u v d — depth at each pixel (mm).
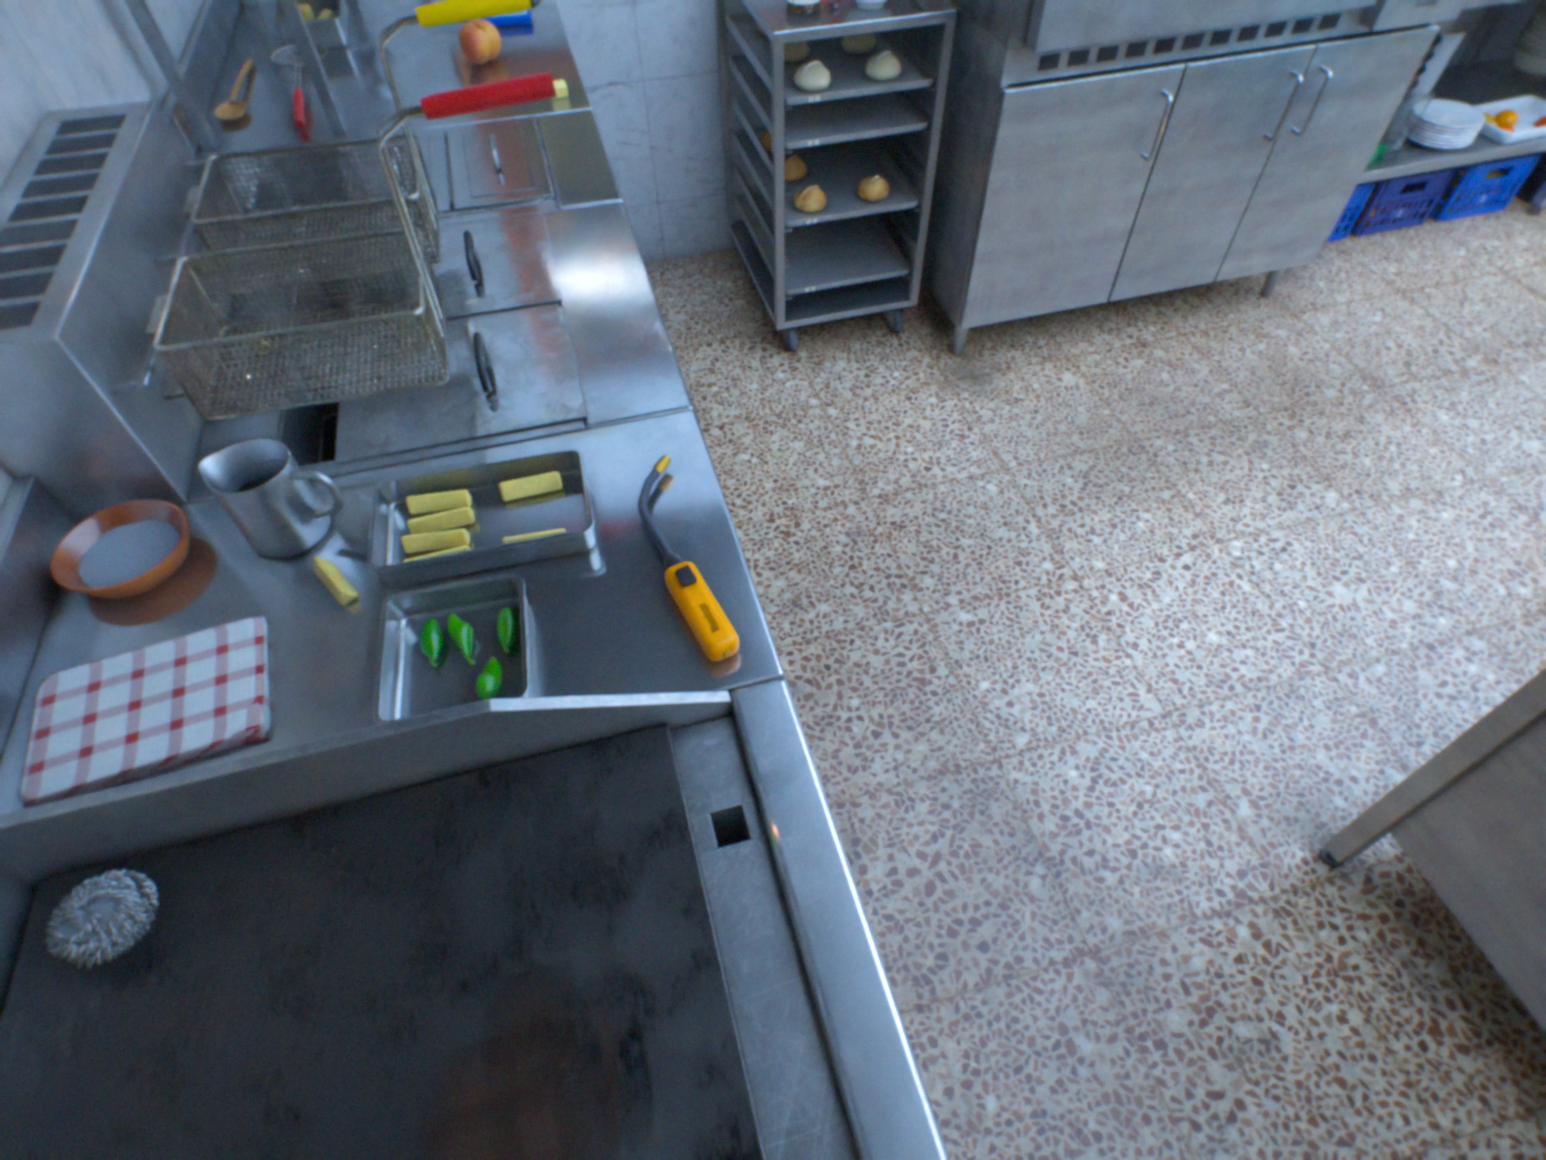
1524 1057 1438
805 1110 667
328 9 2131
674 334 2761
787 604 2059
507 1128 642
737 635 898
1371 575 2089
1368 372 2581
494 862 770
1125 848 1668
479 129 1703
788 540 2189
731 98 2608
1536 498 2242
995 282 2408
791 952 741
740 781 842
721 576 977
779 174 2227
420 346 1148
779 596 2074
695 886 754
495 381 1203
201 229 1174
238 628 924
